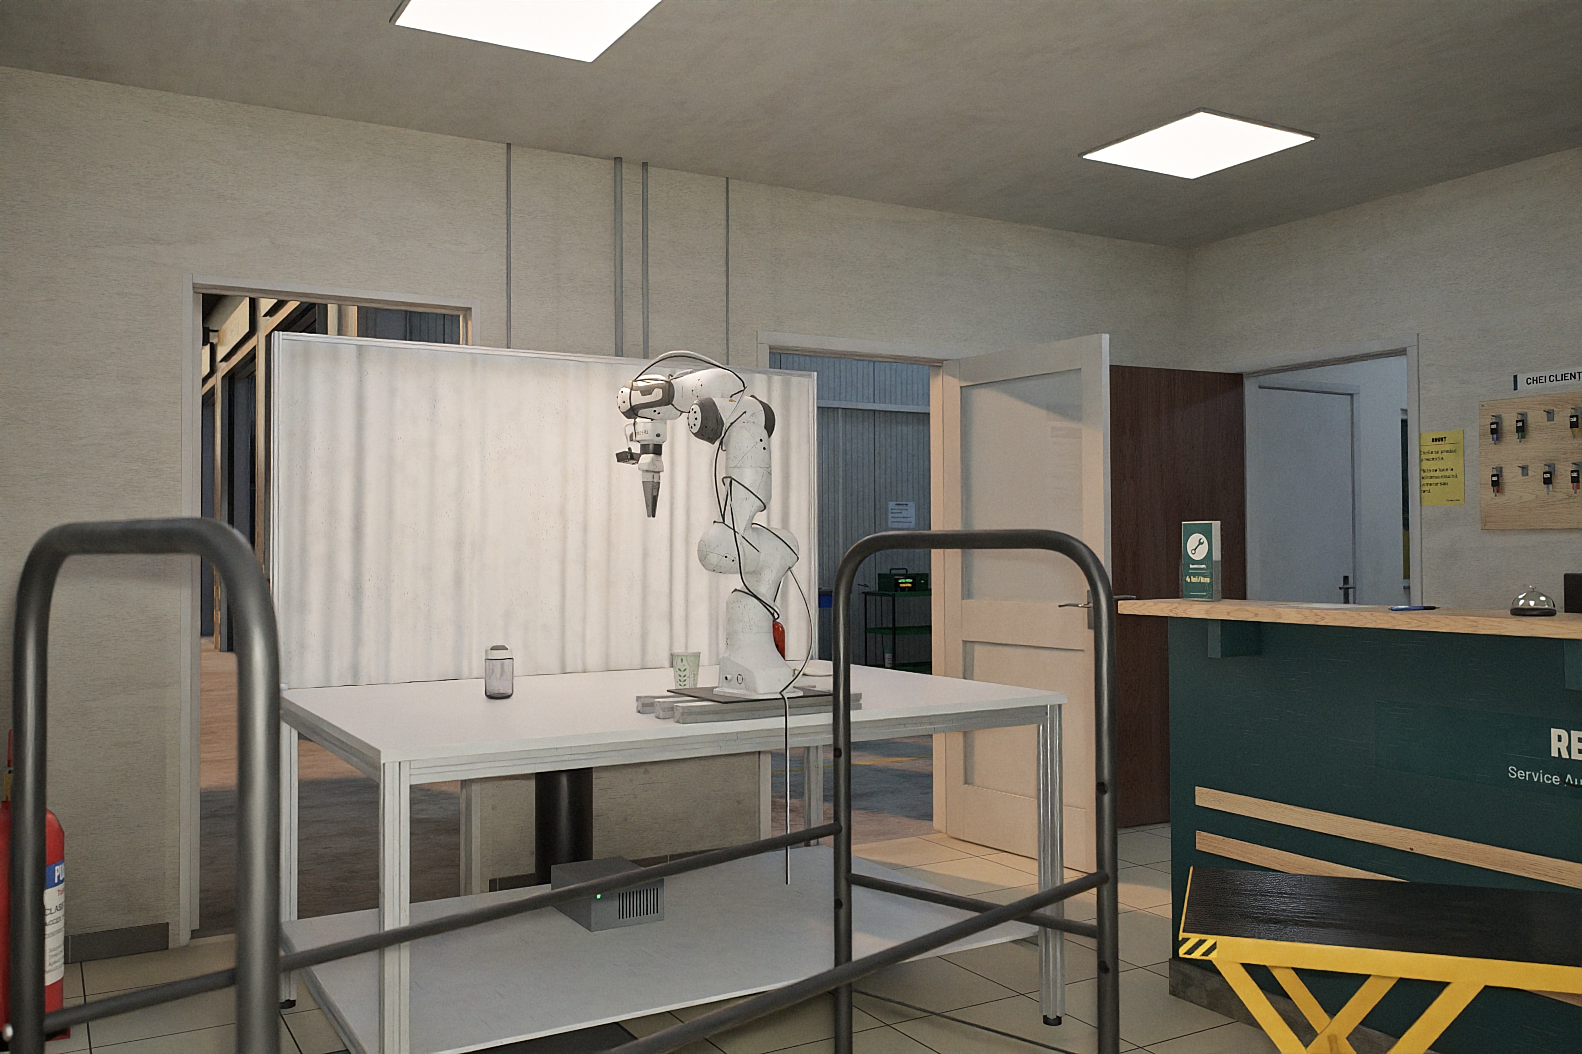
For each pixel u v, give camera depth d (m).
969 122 4.476
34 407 3.931
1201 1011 3.487
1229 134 4.573
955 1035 3.326
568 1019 2.796
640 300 4.938
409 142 4.513
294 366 3.671
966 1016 3.460
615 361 4.120
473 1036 2.702
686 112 4.357
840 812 2.104
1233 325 6.159
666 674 3.991
